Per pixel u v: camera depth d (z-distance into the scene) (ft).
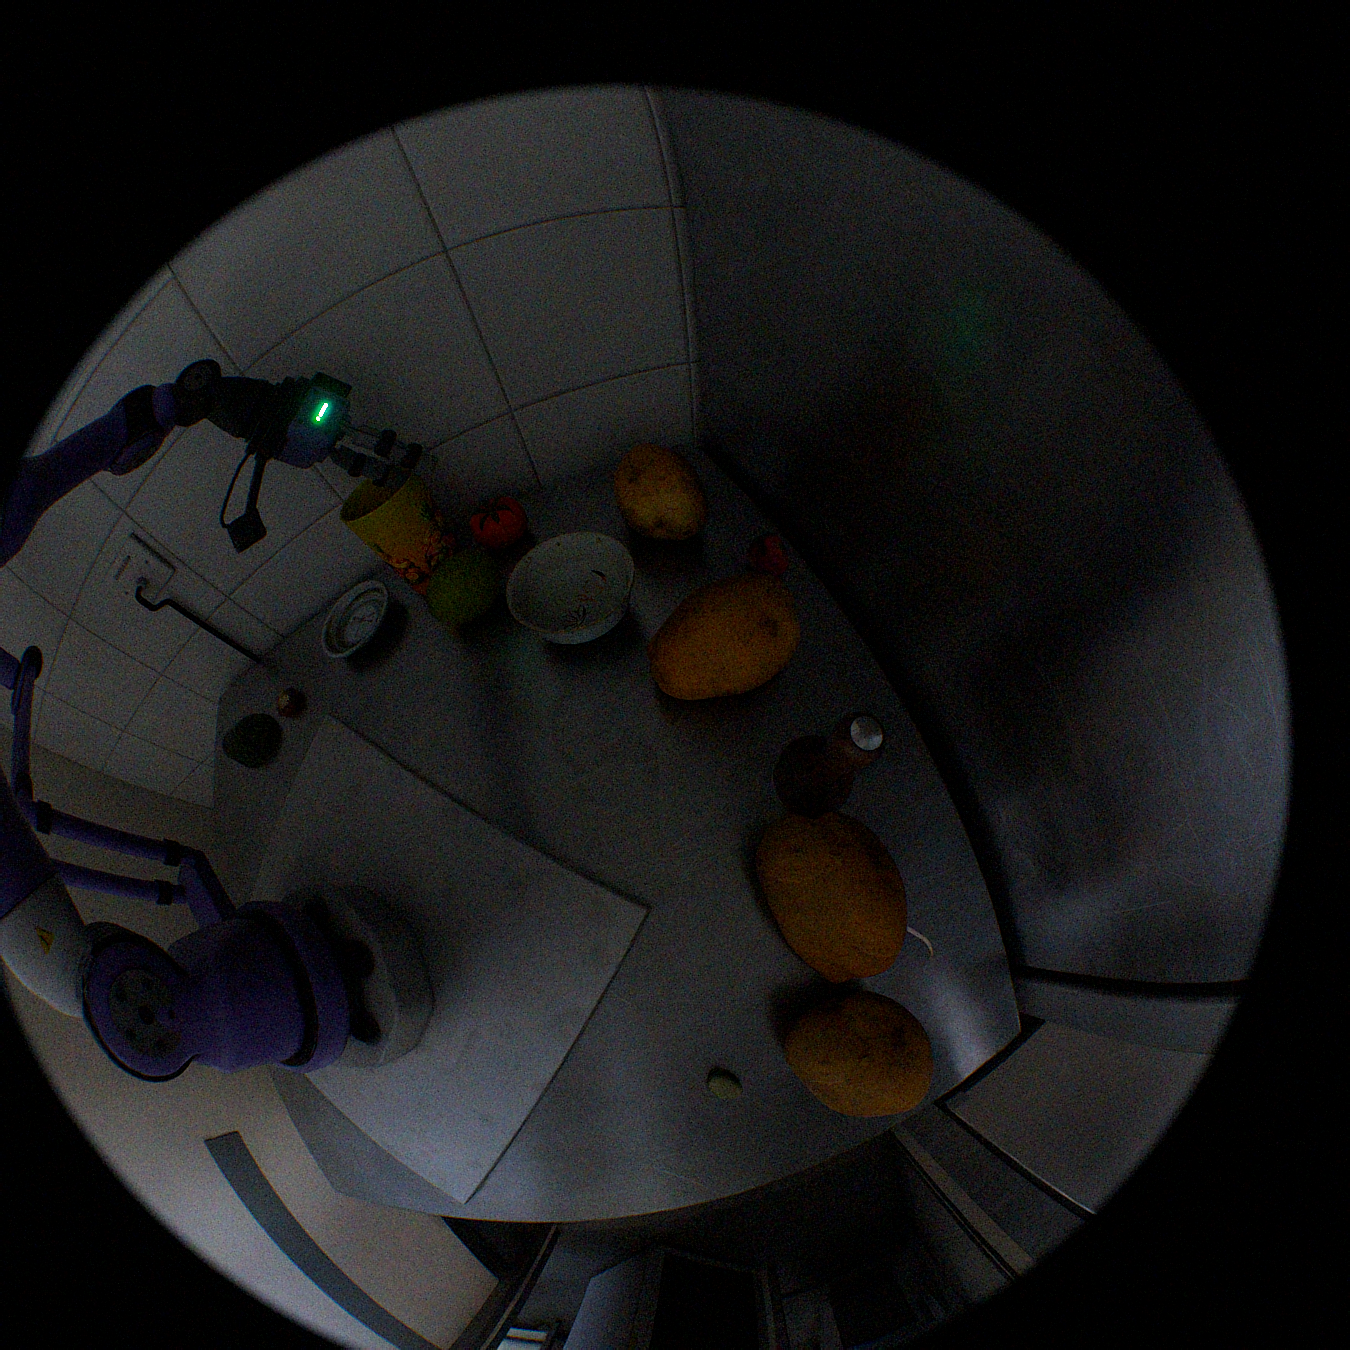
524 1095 0.712
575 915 0.834
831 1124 0.627
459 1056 0.757
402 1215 1.387
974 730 0.728
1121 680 0.300
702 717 0.985
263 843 1.076
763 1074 0.710
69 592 0.403
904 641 0.874
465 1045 0.766
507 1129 0.682
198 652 1.158
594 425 1.208
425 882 0.900
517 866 0.883
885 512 0.716
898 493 0.645
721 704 0.988
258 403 0.418
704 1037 0.763
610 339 0.891
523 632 1.135
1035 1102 1.191
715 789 0.930
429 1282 0.832
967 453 0.419
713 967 0.812
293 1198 0.784
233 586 1.049
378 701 1.150
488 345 0.789
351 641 1.218
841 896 0.602
